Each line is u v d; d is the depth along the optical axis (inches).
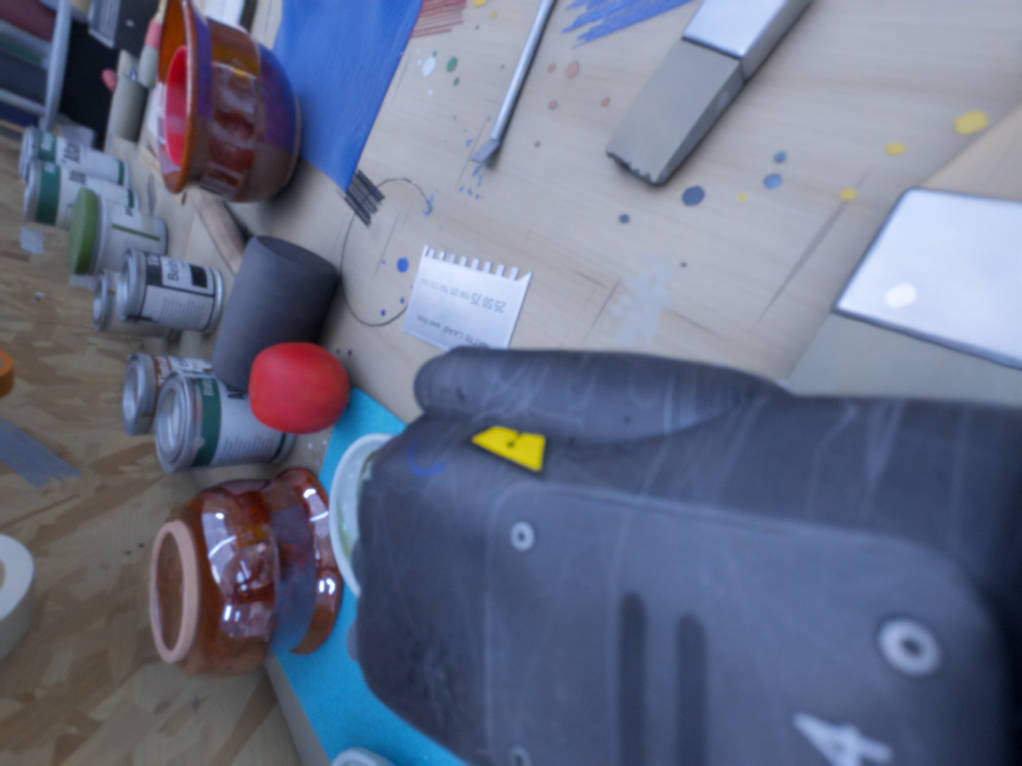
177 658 9.10
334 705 10.61
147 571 14.13
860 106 4.96
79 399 19.04
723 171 5.84
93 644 11.80
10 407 17.00
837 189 5.05
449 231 9.16
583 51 7.33
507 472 1.99
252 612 9.07
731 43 5.34
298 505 10.82
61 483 15.31
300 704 11.60
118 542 14.49
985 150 3.95
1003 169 3.87
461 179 9.02
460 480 2.09
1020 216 3.74
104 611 12.59
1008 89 4.25
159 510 16.24
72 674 11.06
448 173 9.28
